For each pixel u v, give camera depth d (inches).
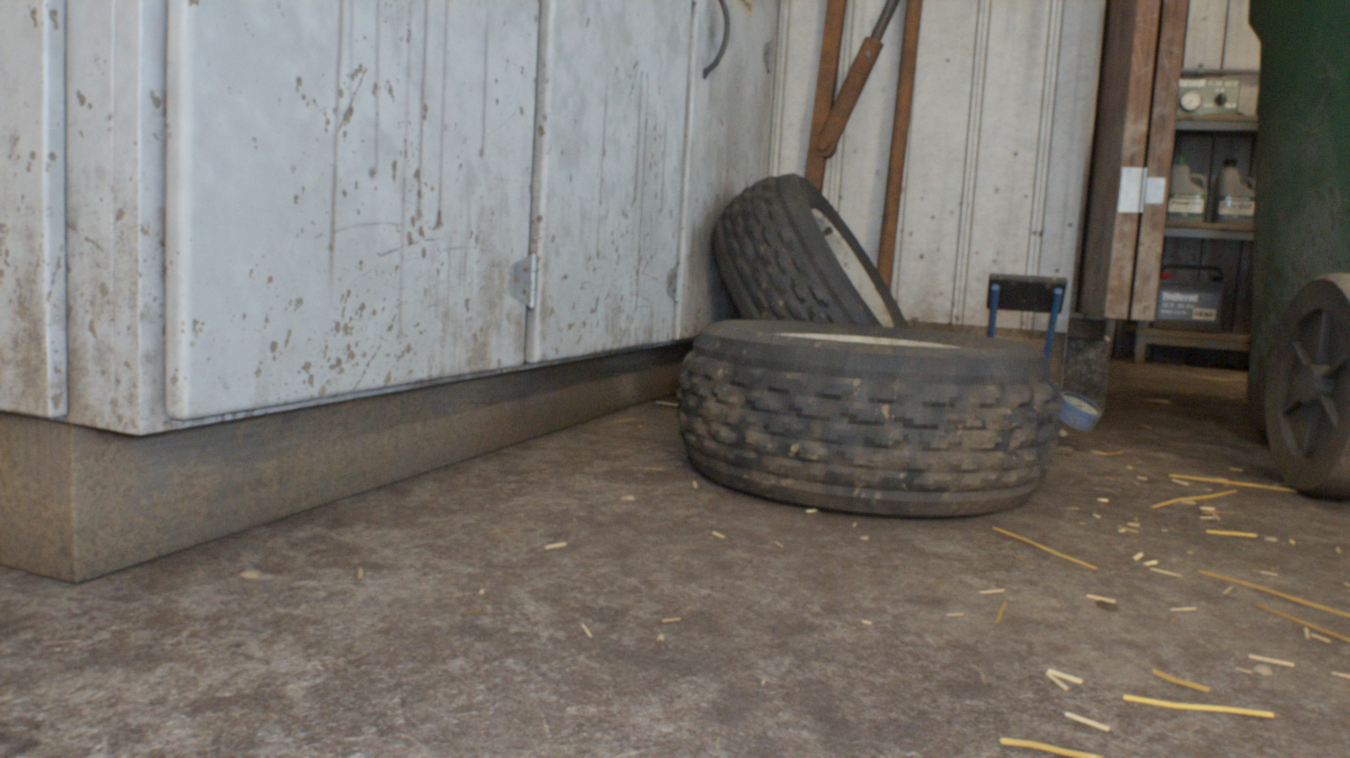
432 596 22.24
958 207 65.05
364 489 31.24
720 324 37.80
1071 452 46.23
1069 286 62.83
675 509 31.70
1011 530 31.45
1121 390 80.09
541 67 34.42
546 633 20.45
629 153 42.11
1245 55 118.55
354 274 24.98
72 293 20.26
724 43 50.26
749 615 22.26
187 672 17.44
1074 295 90.28
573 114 36.42
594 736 16.08
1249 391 55.11
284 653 18.57
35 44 19.28
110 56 19.29
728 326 37.55
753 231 49.51
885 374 30.76
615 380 51.27
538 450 40.18
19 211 19.86
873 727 16.98
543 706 17.06
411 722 16.16
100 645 18.32
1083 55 61.27
